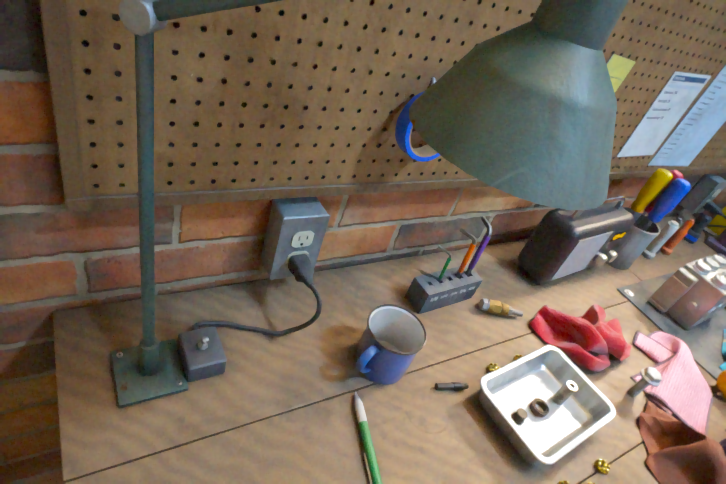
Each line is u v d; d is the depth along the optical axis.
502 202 0.948
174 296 0.675
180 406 0.553
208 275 0.696
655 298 1.011
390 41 0.541
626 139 0.961
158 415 0.538
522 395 0.717
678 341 0.909
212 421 0.551
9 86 0.416
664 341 0.924
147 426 0.525
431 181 0.747
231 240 0.670
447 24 0.562
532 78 0.268
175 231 0.613
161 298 0.666
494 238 1.035
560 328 0.847
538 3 0.607
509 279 0.951
